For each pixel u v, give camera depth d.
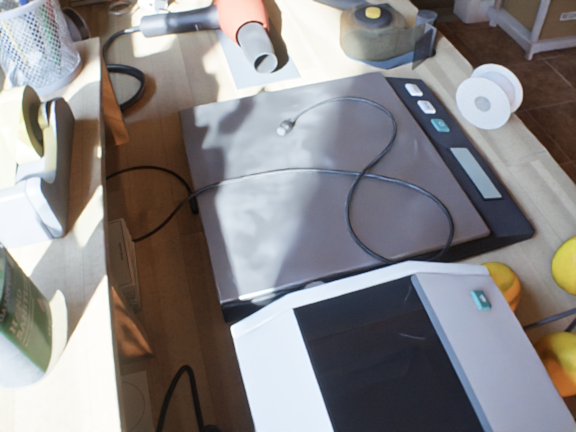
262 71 0.729
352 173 0.558
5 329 0.254
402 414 0.419
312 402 0.301
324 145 0.594
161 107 0.726
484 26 2.536
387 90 0.658
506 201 0.560
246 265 0.490
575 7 2.163
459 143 0.621
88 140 0.444
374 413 0.421
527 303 0.499
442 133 0.627
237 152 0.592
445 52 0.794
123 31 0.853
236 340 0.352
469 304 0.354
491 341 0.335
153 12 0.920
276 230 0.516
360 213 0.526
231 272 0.485
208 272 0.540
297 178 0.561
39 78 0.480
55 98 0.416
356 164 0.572
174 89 0.753
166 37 0.855
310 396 0.304
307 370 0.313
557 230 0.557
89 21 0.915
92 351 0.313
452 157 0.595
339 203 0.536
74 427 0.281
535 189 0.598
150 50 0.830
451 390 0.409
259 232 0.515
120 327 0.422
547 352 0.408
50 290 0.343
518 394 0.310
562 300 0.498
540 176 0.612
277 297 0.484
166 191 0.618
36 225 0.354
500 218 0.536
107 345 0.315
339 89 0.663
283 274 0.482
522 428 0.290
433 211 0.524
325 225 0.518
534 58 2.338
